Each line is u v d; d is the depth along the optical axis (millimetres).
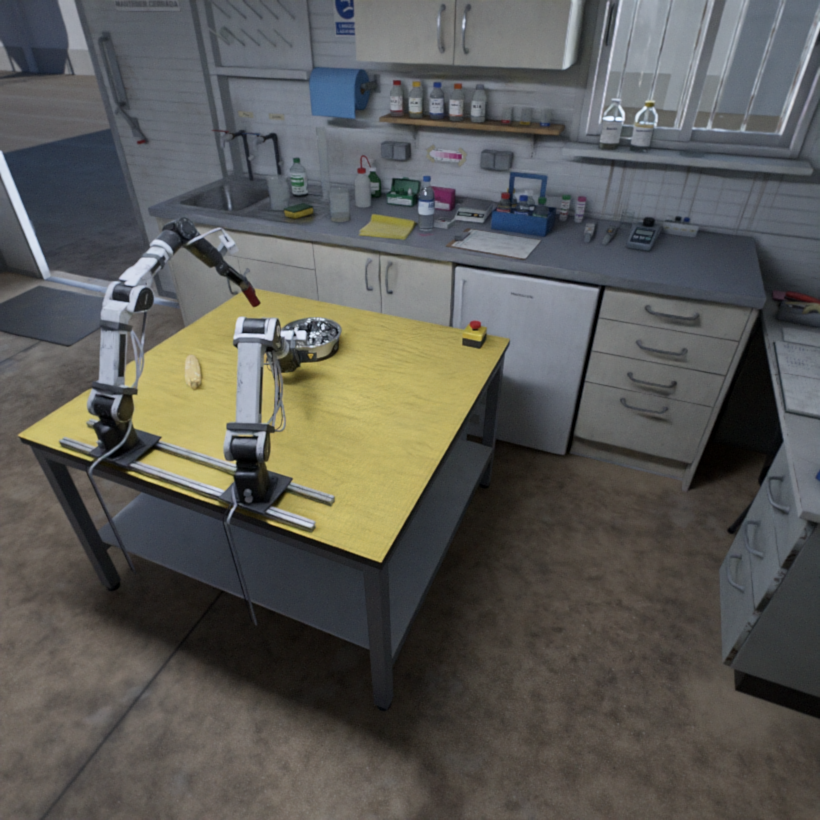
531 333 2241
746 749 1581
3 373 3137
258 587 1734
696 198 2295
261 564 1803
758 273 1998
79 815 1454
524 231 2316
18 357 3275
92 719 1646
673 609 1939
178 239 1523
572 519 2269
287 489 1400
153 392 1754
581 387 2537
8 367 3187
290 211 2468
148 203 3486
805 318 1990
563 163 2410
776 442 2536
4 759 1560
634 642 1840
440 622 1899
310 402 1711
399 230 2338
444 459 1542
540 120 2353
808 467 1406
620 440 2380
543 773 1532
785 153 2095
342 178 2830
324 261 2445
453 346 1981
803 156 2088
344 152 2752
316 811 1461
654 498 2363
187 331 2068
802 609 1452
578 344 2191
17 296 3920
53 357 3274
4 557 2117
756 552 1554
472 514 2291
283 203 2672
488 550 2143
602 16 2076
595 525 2243
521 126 2293
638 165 2308
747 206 2243
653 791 1498
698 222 2340
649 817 1450
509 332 2276
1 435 2699
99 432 1424
